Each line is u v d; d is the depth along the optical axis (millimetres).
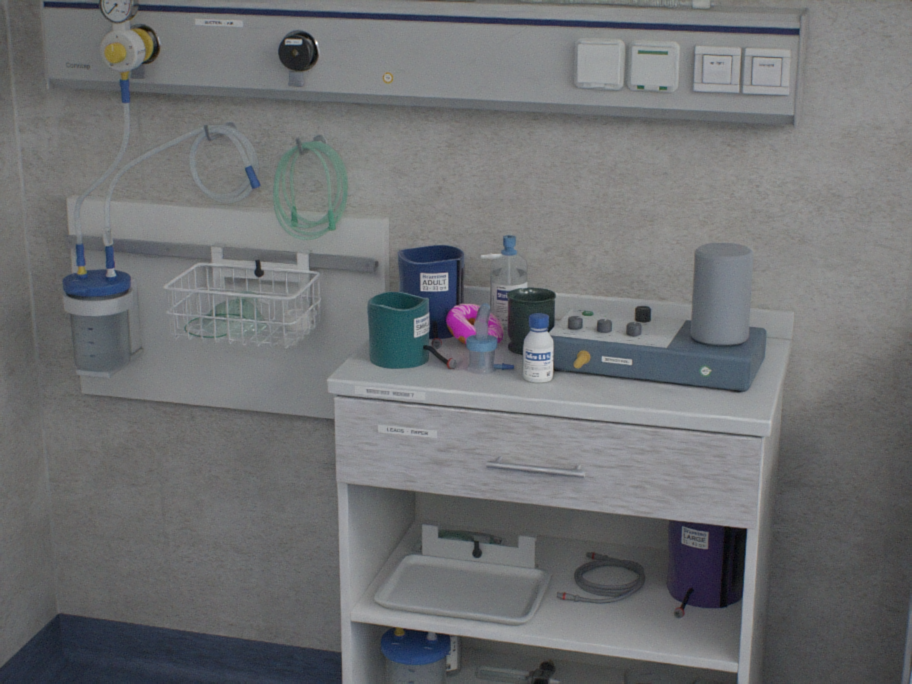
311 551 3269
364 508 2846
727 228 2841
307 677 3363
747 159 2795
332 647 3327
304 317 2967
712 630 2755
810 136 2754
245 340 2923
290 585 3308
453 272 2837
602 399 2581
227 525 3303
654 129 2821
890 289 2799
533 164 2898
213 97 3020
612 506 2604
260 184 2977
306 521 3251
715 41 2658
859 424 2888
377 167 2977
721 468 2535
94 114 3095
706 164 2816
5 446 3211
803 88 2722
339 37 2825
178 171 3086
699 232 2856
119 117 3083
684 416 2527
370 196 2999
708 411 2531
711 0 2728
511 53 2754
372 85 2836
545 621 2785
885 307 2811
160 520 3342
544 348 2630
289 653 3356
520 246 2952
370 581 2918
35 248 3220
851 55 2696
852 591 2990
